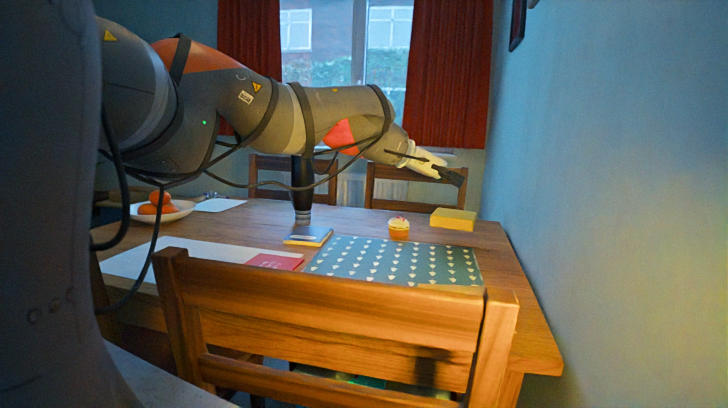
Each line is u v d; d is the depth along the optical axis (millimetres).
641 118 400
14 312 170
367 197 1543
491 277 822
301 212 1144
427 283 777
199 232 1047
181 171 527
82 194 207
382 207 1544
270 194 1648
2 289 162
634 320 376
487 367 368
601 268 481
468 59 2067
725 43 244
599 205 510
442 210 1089
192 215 1221
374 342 583
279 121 634
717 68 260
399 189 2340
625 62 446
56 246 190
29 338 181
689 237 296
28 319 179
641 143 398
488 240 1092
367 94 745
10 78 139
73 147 185
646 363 338
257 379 463
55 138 170
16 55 139
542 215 822
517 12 1345
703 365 252
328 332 598
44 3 147
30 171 161
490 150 2035
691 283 286
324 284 386
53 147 170
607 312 446
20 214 162
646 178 382
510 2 1619
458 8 2021
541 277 776
